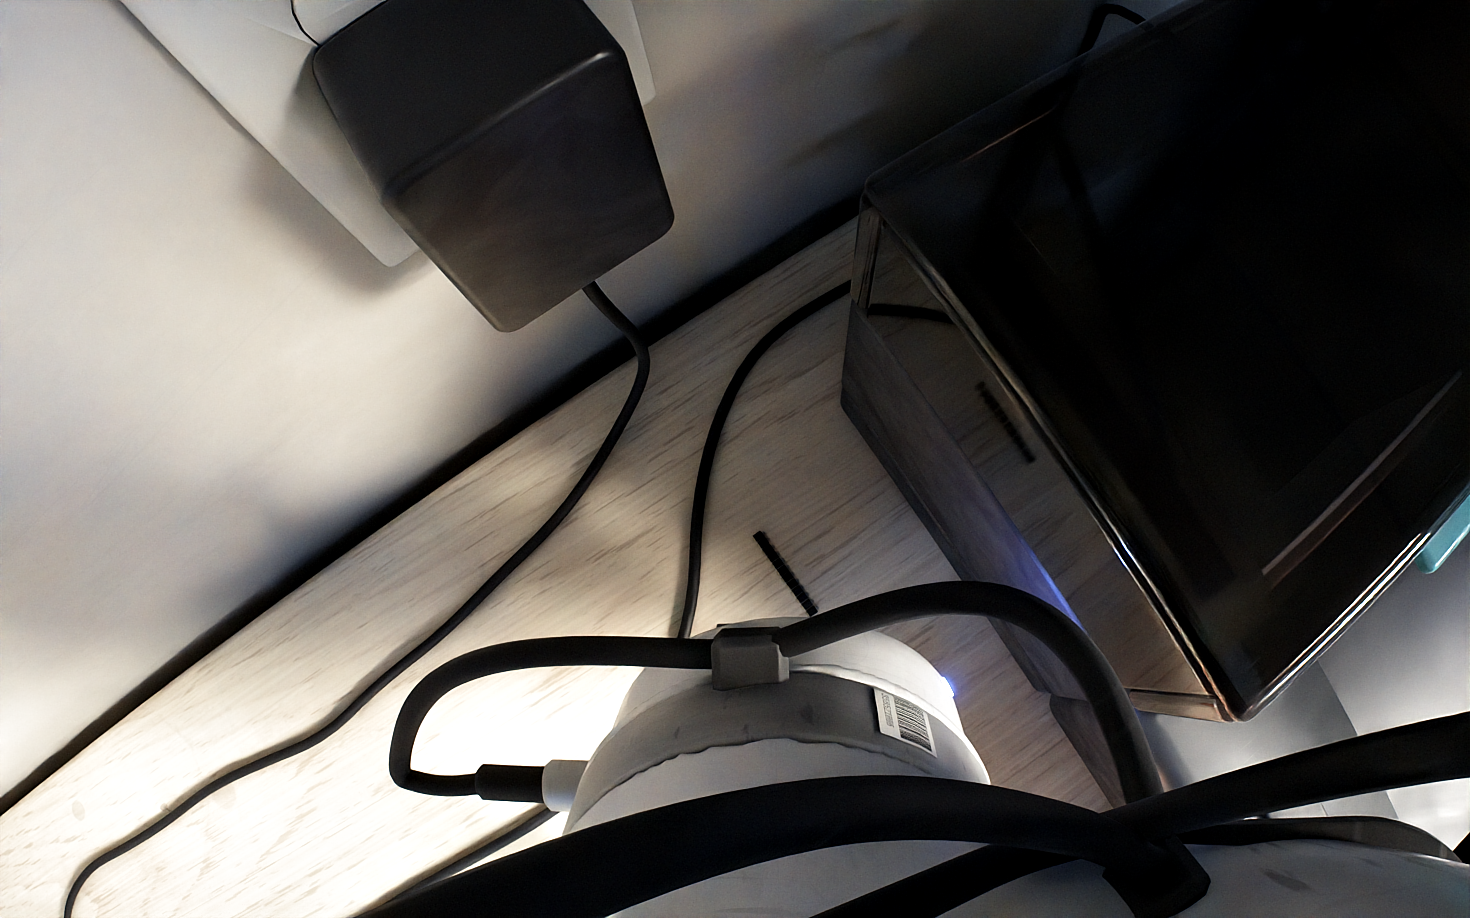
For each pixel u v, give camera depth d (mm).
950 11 240
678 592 290
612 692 285
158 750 291
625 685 286
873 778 62
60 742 299
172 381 180
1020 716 275
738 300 308
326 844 281
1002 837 70
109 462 187
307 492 269
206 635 310
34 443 161
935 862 106
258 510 258
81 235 129
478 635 292
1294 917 69
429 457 304
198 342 176
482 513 300
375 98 121
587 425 303
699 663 150
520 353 280
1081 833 77
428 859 278
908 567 287
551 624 291
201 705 293
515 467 302
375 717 289
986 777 153
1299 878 75
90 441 175
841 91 250
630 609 290
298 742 286
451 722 287
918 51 252
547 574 294
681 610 289
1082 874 97
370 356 228
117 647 268
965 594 130
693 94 212
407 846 279
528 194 139
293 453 243
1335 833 87
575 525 297
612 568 293
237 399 204
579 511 297
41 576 202
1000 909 93
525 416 324
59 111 105
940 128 311
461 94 120
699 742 134
